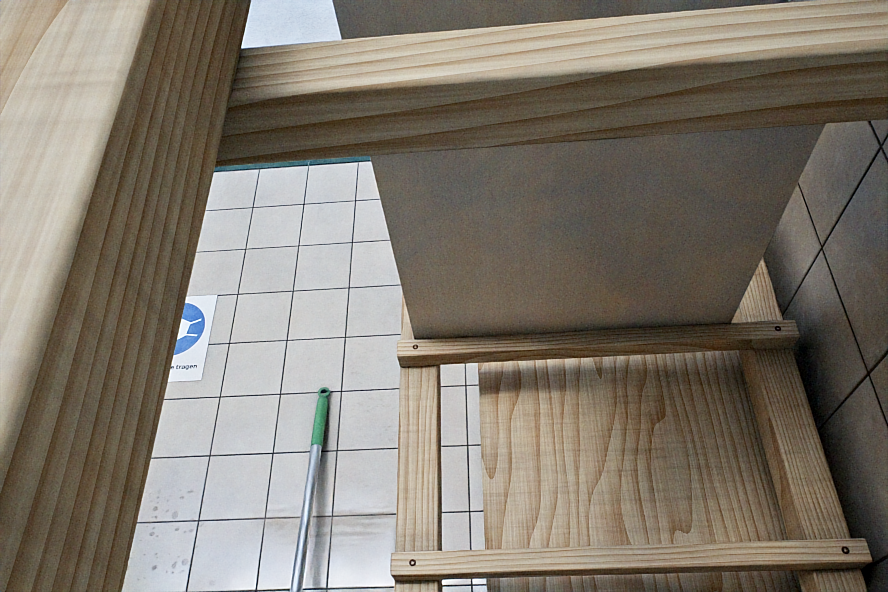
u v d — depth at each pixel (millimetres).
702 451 836
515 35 204
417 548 737
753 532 782
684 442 844
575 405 881
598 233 676
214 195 2155
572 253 702
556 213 652
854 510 738
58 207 121
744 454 830
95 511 121
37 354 108
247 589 1528
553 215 654
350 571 1529
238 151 219
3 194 124
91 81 138
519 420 877
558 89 199
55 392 112
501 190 625
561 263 716
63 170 126
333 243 2017
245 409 1759
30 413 105
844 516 761
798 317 848
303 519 1520
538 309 788
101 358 125
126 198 137
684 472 825
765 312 848
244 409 1759
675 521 796
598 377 899
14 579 100
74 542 114
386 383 1763
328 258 1987
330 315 1885
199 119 175
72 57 143
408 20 482
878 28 192
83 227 122
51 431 110
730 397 869
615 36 200
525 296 766
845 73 195
